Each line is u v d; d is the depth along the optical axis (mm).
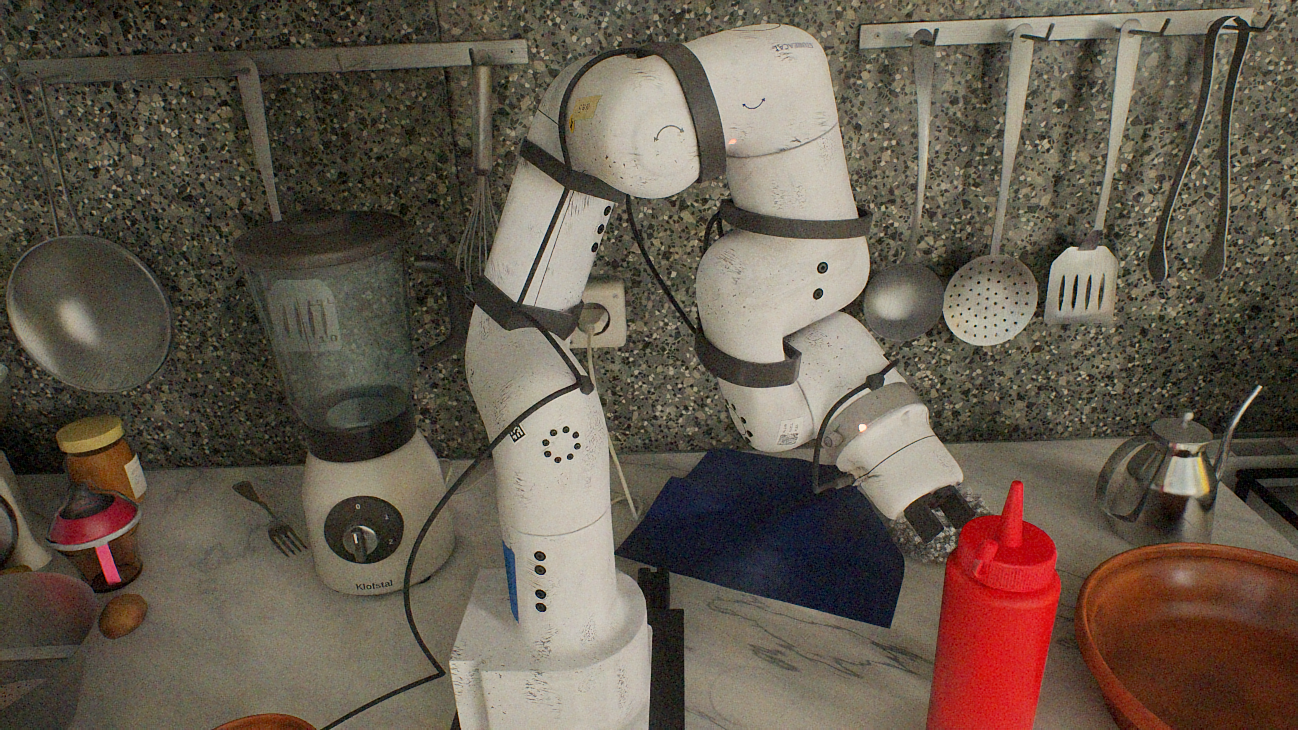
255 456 1081
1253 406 1046
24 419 1061
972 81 889
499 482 570
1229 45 873
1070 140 914
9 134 916
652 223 953
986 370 1027
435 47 871
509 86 893
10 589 755
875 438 590
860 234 569
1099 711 679
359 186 938
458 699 620
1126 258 968
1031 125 907
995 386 1036
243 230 959
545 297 642
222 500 1015
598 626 618
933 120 906
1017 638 535
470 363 626
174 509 1001
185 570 894
